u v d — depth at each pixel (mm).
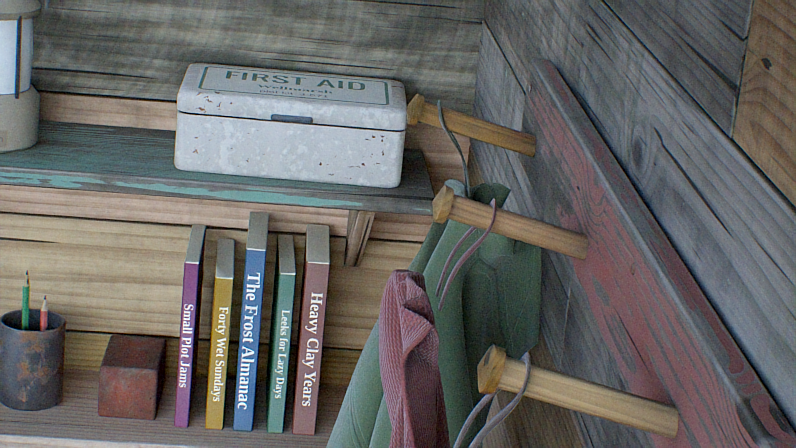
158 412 2041
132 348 2051
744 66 942
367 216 1932
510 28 1818
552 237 1208
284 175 1903
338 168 1903
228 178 1894
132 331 2133
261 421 2044
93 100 2046
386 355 1335
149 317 2129
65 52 2028
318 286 1967
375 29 2043
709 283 981
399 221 2112
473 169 2032
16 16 1865
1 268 2099
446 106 2075
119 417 2013
